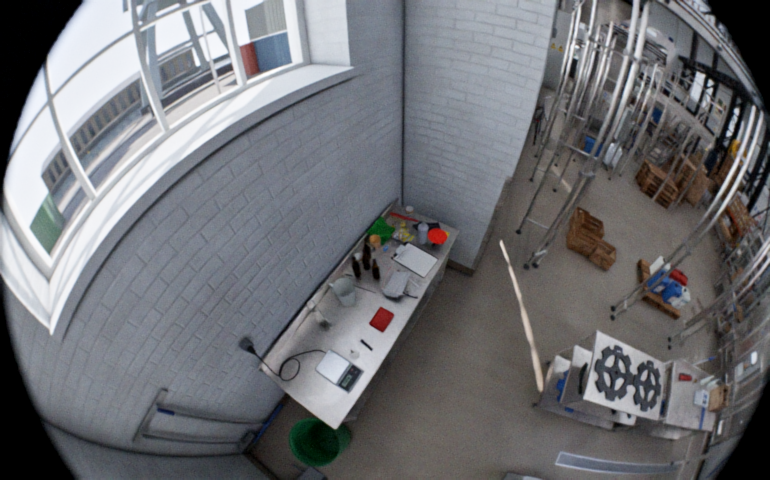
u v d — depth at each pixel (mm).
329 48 1092
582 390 1533
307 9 915
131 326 567
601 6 1072
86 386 275
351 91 1262
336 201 1642
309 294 1796
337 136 1357
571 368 1680
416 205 2616
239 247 1054
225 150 786
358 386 1440
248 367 1390
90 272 354
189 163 641
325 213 1589
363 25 1027
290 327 1584
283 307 1556
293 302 1644
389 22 1169
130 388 535
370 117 1544
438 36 1260
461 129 1736
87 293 355
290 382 1431
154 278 659
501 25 1006
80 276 311
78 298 300
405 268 2001
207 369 1039
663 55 1602
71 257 325
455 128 1756
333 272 1863
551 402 1796
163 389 733
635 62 863
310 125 1135
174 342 803
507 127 1523
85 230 401
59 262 293
